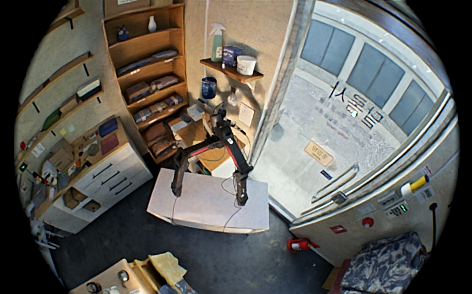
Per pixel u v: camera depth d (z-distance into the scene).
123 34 0.689
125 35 0.710
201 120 1.435
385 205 0.482
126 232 1.248
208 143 0.856
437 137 0.179
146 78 1.327
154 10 0.783
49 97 0.459
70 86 0.639
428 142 0.235
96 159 0.931
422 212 0.261
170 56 1.155
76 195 0.843
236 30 0.698
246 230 1.370
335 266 1.190
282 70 0.719
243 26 0.650
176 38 1.107
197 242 1.386
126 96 1.198
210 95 1.106
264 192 1.099
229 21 0.682
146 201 1.582
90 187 0.942
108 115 1.208
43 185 0.479
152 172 1.867
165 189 1.002
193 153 0.782
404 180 0.374
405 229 0.372
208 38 0.888
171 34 1.125
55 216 0.539
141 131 1.729
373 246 0.547
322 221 1.033
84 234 0.973
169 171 1.106
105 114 1.168
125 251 1.085
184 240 1.374
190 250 1.309
